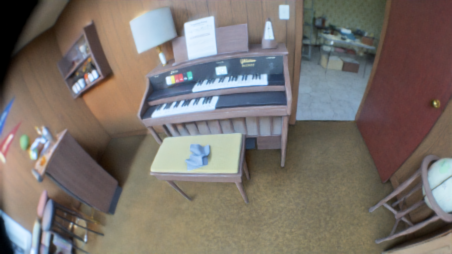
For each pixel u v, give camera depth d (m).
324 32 2.446
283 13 0.902
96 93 1.231
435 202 0.429
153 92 1.033
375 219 1.051
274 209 1.209
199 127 1.292
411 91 0.790
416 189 0.811
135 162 1.582
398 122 1.003
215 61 0.936
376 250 0.880
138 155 1.656
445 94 0.472
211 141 0.949
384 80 1.101
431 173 0.516
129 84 1.270
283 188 1.325
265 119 1.234
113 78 1.152
